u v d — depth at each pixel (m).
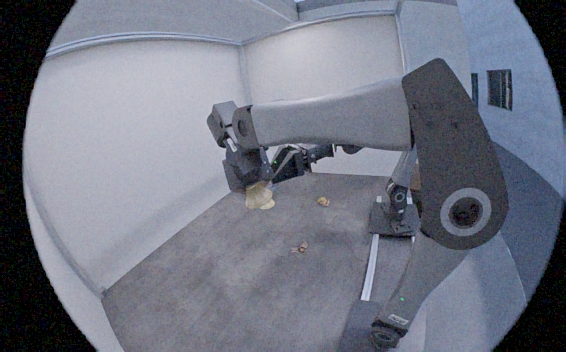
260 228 0.697
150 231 0.566
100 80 0.333
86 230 0.301
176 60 0.628
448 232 0.087
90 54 0.256
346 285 0.410
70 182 0.262
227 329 0.304
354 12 0.651
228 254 0.570
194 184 0.798
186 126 0.740
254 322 0.329
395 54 0.686
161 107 0.609
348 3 1.805
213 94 0.868
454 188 0.079
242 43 0.955
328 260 0.507
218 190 0.944
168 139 0.659
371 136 0.119
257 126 0.206
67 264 0.169
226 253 0.574
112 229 0.407
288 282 0.449
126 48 0.393
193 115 0.770
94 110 0.338
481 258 0.817
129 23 0.429
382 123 0.110
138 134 0.526
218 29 0.977
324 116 0.140
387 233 0.530
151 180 0.589
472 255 0.896
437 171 0.085
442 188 0.085
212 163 0.902
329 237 0.603
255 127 0.210
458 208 0.084
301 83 0.951
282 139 0.185
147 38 0.456
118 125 0.441
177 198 0.707
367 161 0.964
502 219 0.055
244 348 0.256
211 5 0.858
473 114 0.060
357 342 0.235
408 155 0.483
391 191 0.534
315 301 0.379
